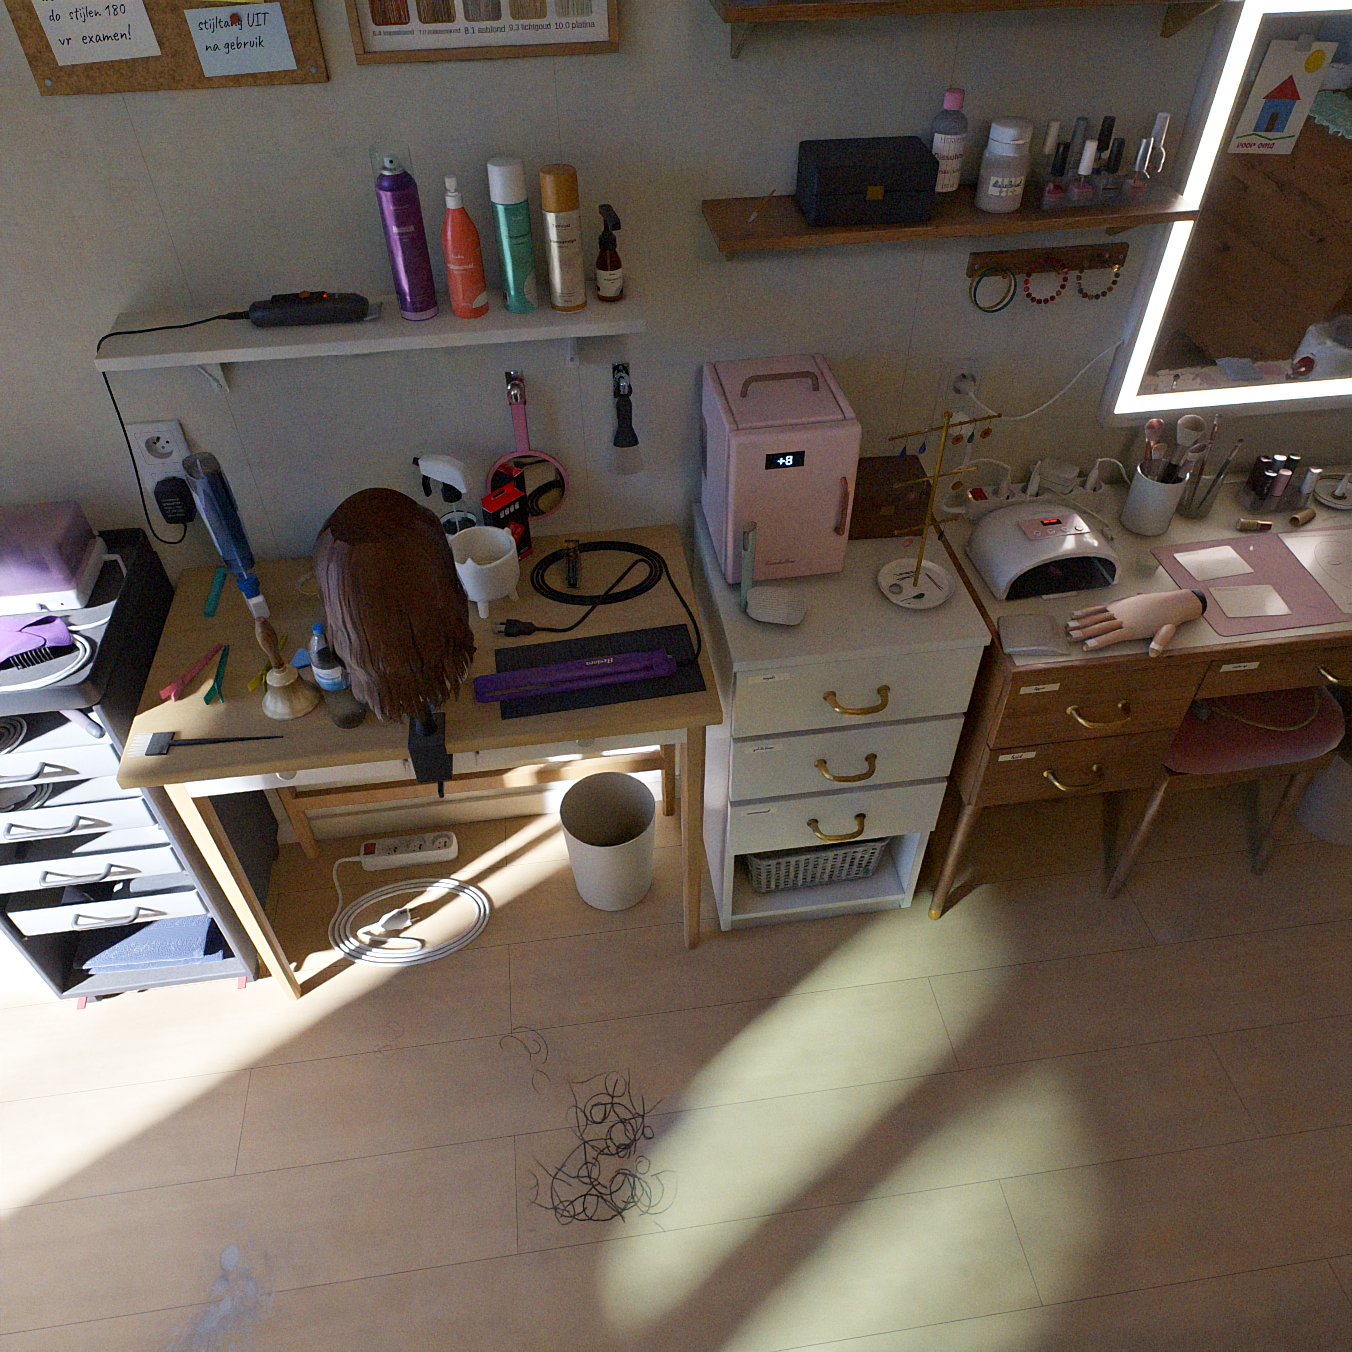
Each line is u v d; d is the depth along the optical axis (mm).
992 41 1368
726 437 1469
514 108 1343
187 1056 1923
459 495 1648
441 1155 1791
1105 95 1435
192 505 1643
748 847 1834
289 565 1743
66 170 1320
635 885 2094
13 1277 1660
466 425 1646
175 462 1610
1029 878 2189
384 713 1493
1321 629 1607
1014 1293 1632
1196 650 1577
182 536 1666
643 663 1509
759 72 1354
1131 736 1702
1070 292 1634
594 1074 1892
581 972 2040
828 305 1592
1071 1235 1692
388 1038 1945
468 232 1343
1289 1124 1817
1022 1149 1790
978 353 1686
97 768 1539
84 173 1325
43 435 1559
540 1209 1727
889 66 1371
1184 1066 1894
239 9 1218
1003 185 1382
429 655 1256
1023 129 1339
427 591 1209
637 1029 1954
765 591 1534
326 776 1573
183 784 1541
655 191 1439
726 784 1748
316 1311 1622
